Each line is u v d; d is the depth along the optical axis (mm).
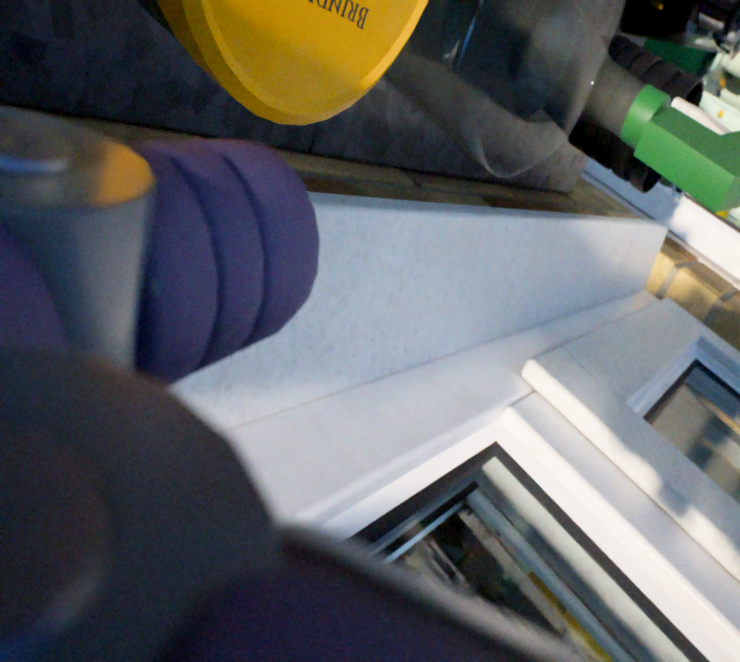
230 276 52
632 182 550
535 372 435
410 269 335
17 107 276
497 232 410
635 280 835
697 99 549
